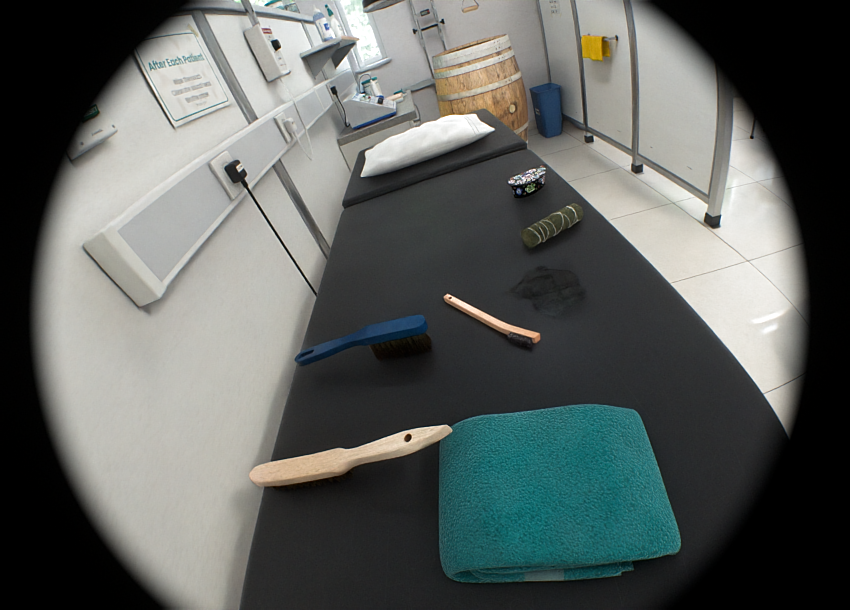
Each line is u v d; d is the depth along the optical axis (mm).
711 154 1364
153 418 439
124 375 413
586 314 510
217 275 651
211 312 610
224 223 709
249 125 846
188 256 525
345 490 427
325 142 1563
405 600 316
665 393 383
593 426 343
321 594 341
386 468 432
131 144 497
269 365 740
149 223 458
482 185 960
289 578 363
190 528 437
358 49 2840
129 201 479
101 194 429
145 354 454
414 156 1187
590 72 2194
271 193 946
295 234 1030
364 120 1722
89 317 382
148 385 446
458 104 2383
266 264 834
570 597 276
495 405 449
